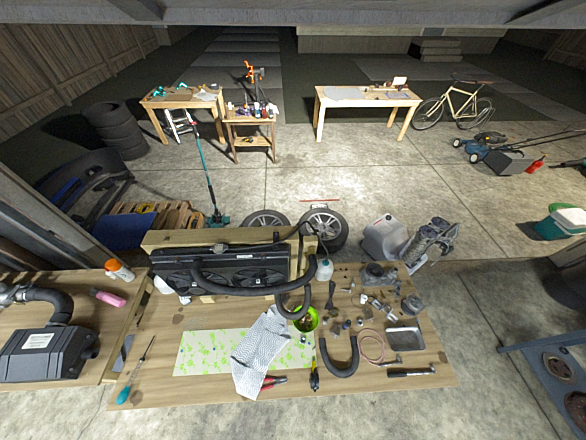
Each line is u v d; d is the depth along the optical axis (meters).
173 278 1.044
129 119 3.465
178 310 1.307
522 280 2.327
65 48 5.311
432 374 1.112
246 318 1.282
